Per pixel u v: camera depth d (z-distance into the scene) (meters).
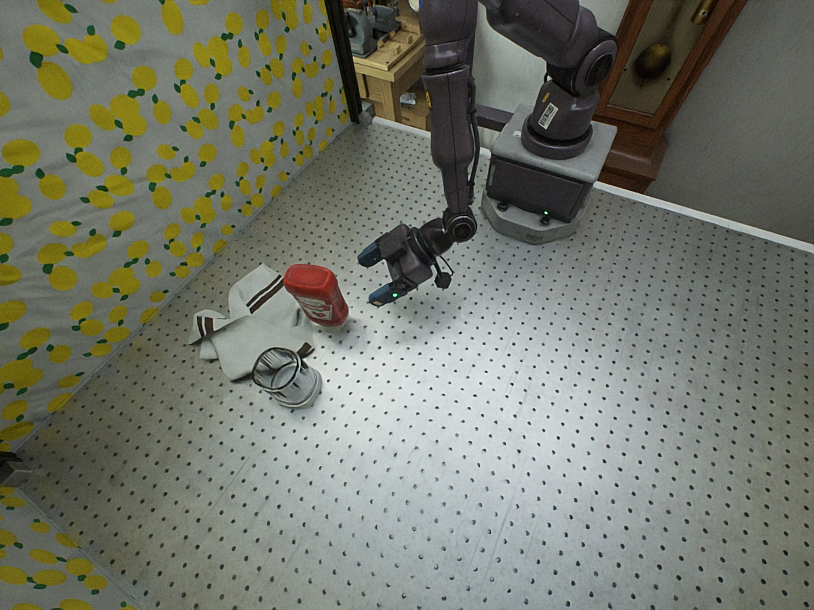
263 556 0.497
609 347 0.634
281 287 0.728
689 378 0.600
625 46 1.114
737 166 1.409
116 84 0.508
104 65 0.489
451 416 0.584
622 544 0.491
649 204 0.805
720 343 0.629
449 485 0.532
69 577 0.449
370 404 0.599
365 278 0.733
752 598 0.453
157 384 0.633
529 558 0.483
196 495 0.540
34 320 0.535
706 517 0.499
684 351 0.624
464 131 0.428
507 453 0.552
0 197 0.450
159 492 0.544
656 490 0.518
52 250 0.520
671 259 0.726
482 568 0.480
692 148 1.438
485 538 0.497
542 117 0.606
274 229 0.814
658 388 0.593
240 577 0.486
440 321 0.675
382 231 0.797
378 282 0.726
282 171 0.858
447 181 0.476
